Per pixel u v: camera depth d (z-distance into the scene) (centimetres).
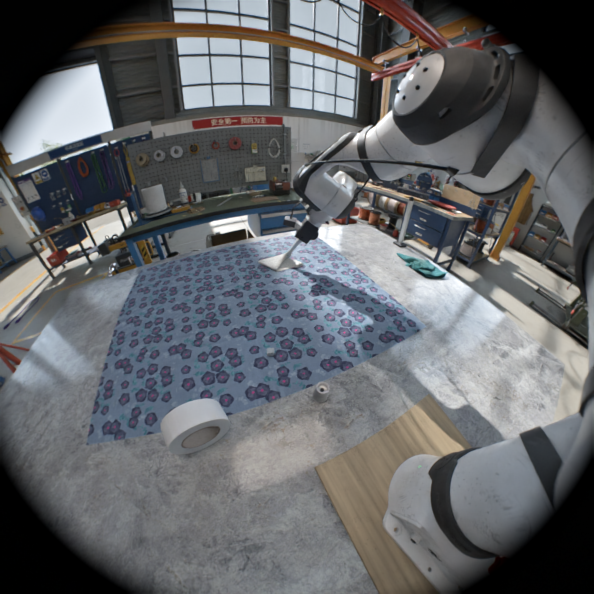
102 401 30.3
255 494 22.1
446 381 36.4
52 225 199.1
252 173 164.2
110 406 29.9
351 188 48.9
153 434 27.6
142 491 19.2
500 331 46.5
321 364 42.5
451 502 10.8
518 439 9.1
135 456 23.5
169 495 19.8
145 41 236.9
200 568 12.4
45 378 30.6
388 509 18.4
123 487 18.8
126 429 27.0
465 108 8.6
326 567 13.5
